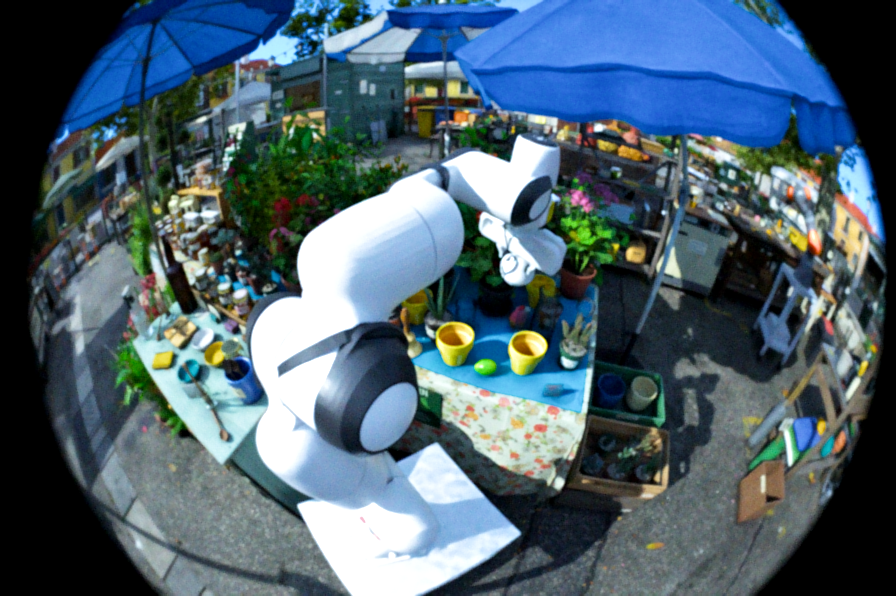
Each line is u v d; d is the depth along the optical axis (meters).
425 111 7.808
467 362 0.958
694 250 2.320
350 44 1.480
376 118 6.905
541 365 0.951
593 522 1.073
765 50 0.205
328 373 0.228
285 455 0.250
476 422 0.918
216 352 0.757
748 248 2.887
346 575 0.514
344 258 0.254
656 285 1.482
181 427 0.965
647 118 0.440
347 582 0.495
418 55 2.661
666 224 2.339
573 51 0.491
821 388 0.652
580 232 1.027
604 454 1.140
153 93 1.171
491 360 0.907
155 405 1.297
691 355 1.933
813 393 1.262
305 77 6.298
